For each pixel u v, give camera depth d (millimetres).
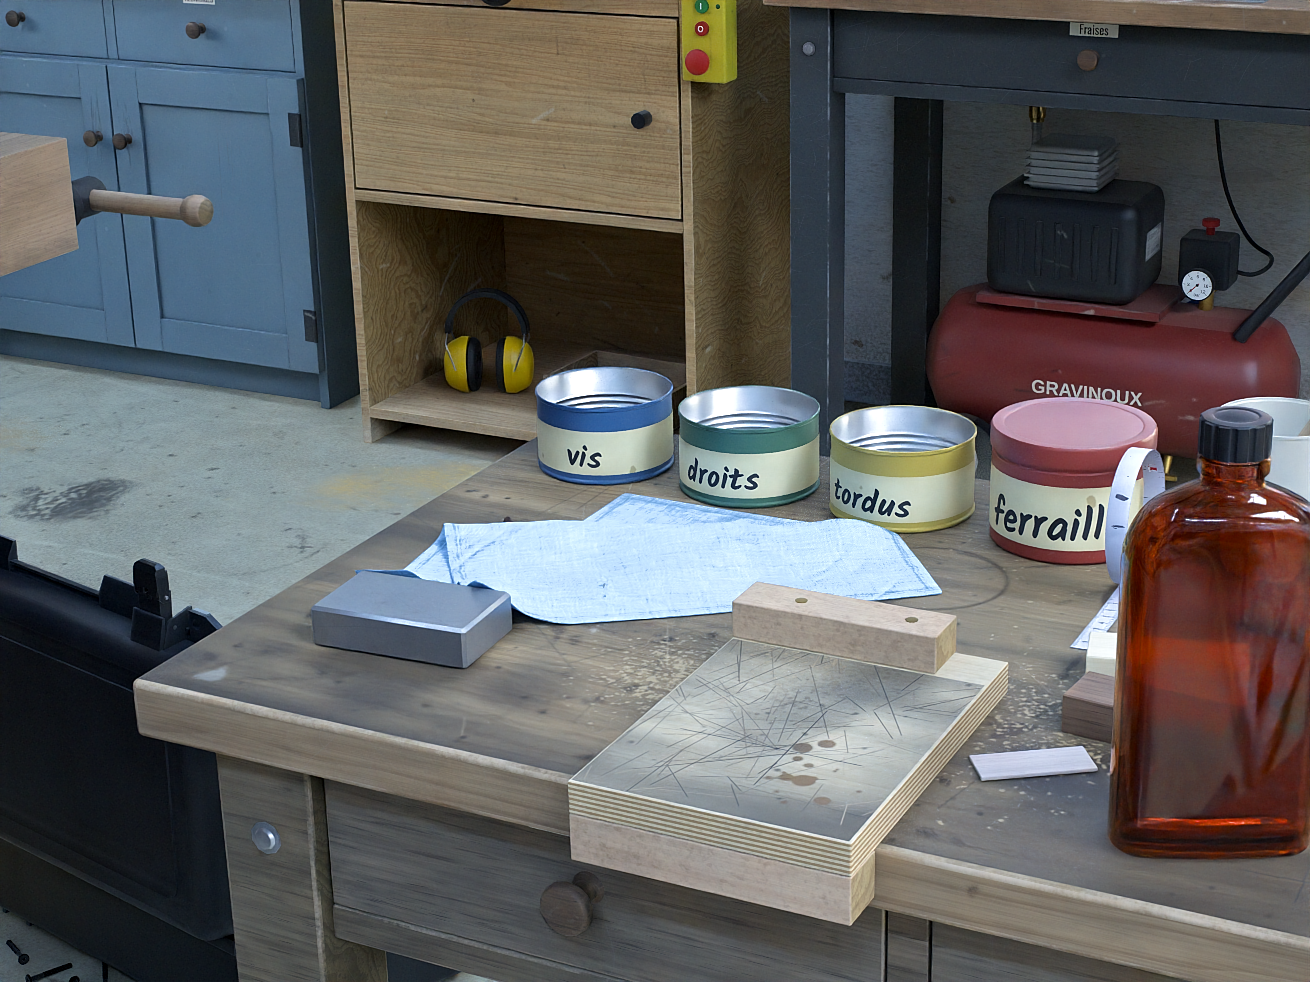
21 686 2269
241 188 4213
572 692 1275
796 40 3458
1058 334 3673
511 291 4455
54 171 2419
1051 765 1174
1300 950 1021
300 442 4132
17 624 2249
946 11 3305
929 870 1097
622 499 1549
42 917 2499
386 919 1331
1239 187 3820
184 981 2348
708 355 3794
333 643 1335
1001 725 1224
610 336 4385
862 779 1132
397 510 3802
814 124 3489
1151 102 3253
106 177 4343
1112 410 1466
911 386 4030
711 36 3537
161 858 2184
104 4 4241
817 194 3524
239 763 1327
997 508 1449
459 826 1281
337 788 1314
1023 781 1164
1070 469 1402
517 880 1274
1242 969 1037
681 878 1126
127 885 2239
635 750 1168
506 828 1266
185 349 4390
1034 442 1412
